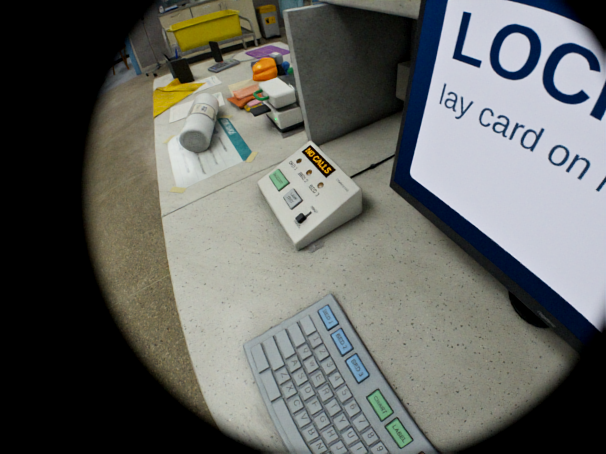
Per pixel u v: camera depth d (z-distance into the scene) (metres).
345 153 0.644
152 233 1.369
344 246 0.449
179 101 0.934
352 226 0.479
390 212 0.501
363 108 0.691
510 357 0.309
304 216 0.440
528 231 0.218
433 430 0.257
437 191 0.299
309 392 0.282
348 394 0.280
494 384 0.288
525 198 0.210
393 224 0.480
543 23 0.147
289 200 0.477
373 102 0.700
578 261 0.186
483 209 0.253
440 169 0.282
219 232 0.477
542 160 0.186
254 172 0.602
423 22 0.226
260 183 0.534
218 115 0.823
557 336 0.320
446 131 0.256
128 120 2.476
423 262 0.421
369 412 0.268
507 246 0.244
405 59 0.677
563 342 0.312
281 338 0.329
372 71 0.635
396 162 0.345
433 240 0.451
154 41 3.554
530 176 0.200
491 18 0.175
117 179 1.744
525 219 0.217
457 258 0.424
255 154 0.652
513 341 0.324
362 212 0.503
